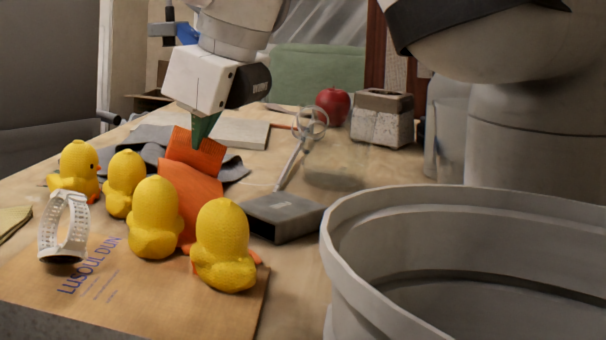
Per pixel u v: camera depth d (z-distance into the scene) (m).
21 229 0.650
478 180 0.392
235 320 0.476
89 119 1.443
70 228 0.526
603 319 0.288
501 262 0.307
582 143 0.356
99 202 0.741
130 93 3.141
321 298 0.525
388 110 1.069
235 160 0.922
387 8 0.346
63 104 1.396
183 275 0.548
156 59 3.300
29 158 1.342
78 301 0.495
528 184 0.366
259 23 0.585
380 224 0.297
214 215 0.526
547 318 0.299
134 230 0.586
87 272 0.546
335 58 2.528
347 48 2.552
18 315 0.337
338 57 2.528
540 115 0.362
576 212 0.298
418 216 0.307
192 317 0.477
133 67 3.161
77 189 0.721
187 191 0.630
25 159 1.336
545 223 0.301
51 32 1.364
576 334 0.293
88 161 0.731
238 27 0.582
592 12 0.334
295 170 0.911
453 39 0.313
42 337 0.330
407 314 0.184
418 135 1.107
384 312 0.191
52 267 0.554
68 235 0.525
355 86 2.464
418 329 0.179
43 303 0.490
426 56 0.332
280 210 0.667
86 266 0.558
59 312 0.477
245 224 0.528
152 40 3.307
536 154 0.363
